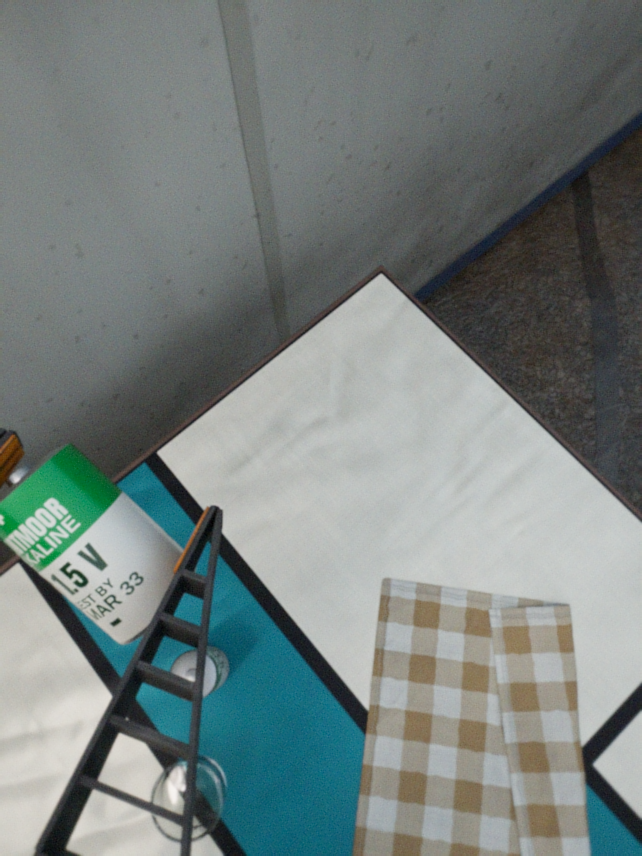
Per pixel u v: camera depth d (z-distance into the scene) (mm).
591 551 494
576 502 506
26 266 451
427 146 742
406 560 494
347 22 489
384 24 521
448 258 1143
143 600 174
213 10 398
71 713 464
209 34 410
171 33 390
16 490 164
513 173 1030
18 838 439
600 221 1433
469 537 499
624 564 490
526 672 465
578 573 489
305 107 534
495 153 903
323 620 481
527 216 1298
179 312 646
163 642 478
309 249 738
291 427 530
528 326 1354
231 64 441
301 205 649
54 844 132
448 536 499
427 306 1373
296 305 843
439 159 798
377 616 481
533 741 450
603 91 1030
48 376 568
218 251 608
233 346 802
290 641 477
